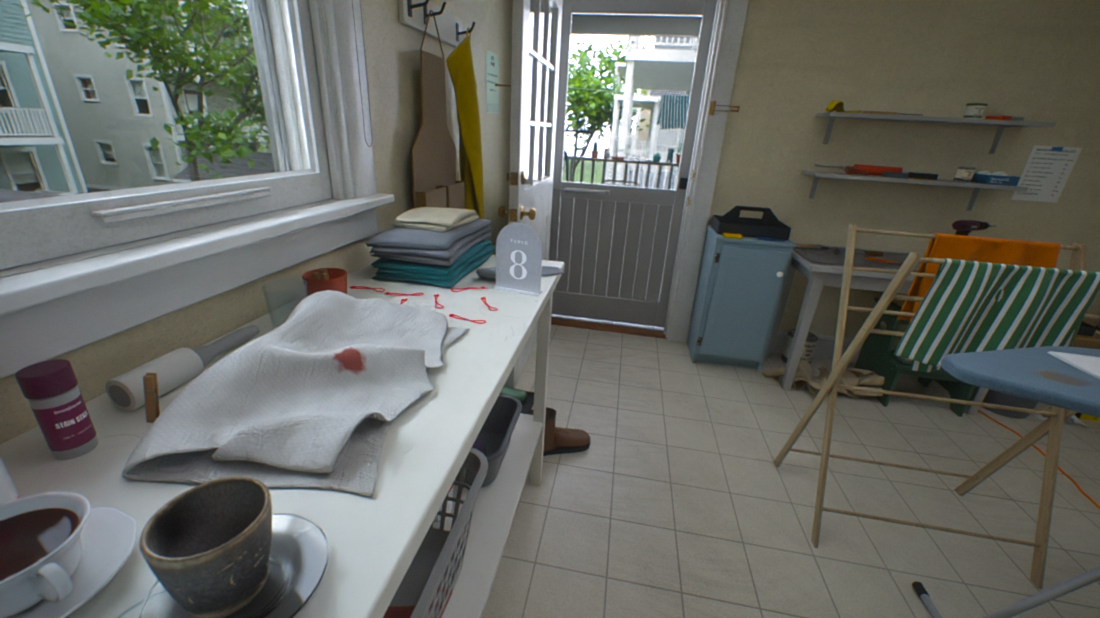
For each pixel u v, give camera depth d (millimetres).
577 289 3172
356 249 1245
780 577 1413
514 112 1831
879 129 2383
